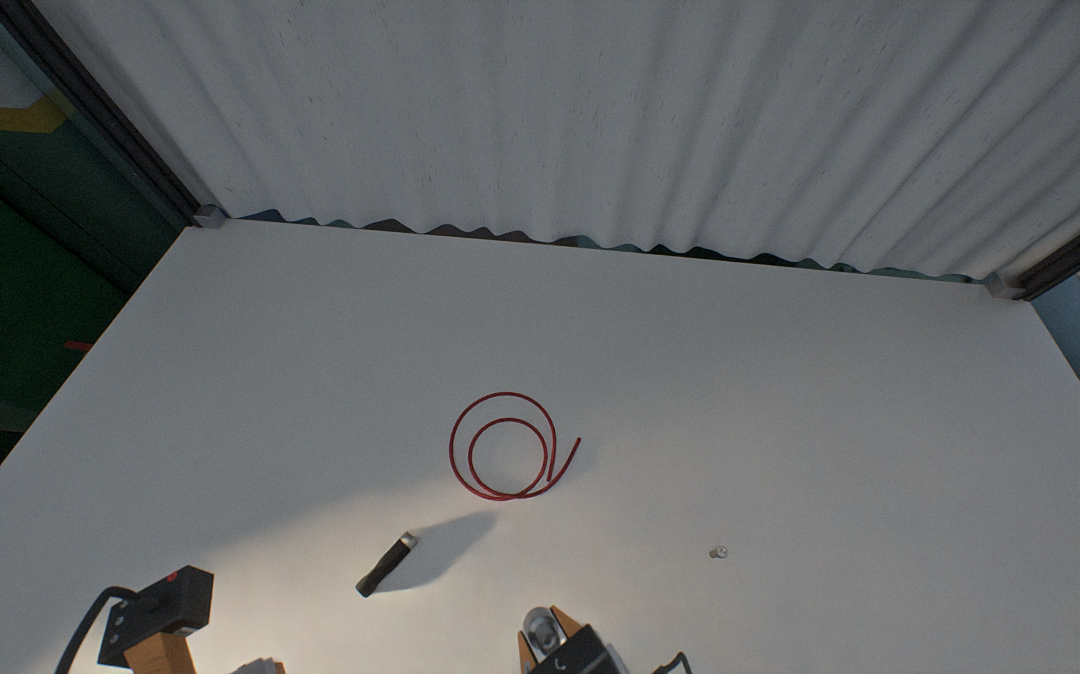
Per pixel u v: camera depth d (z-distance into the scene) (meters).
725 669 0.583
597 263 0.968
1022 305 0.931
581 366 0.828
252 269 0.940
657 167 0.815
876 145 0.737
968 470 0.735
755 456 0.741
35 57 0.691
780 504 0.699
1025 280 0.918
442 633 0.599
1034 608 0.629
